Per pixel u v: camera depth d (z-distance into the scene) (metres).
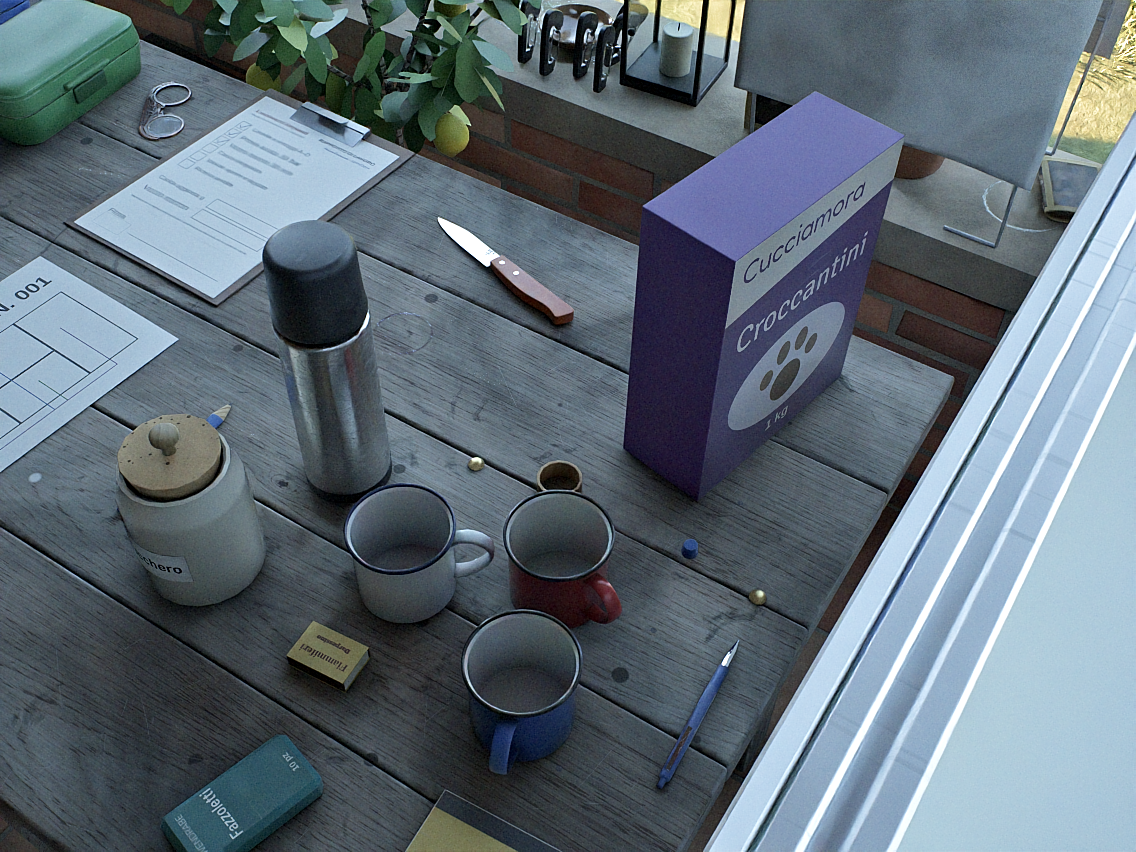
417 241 1.304
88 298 1.230
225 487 0.926
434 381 1.166
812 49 1.529
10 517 1.047
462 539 0.954
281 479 1.082
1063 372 0.271
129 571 1.013
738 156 0.949
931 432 1.904
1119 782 0.791
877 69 1.497
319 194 1.348
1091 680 0.841
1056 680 0.841
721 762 0.913
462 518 1.057
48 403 1.134
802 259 0.953
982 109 1.462
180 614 0.986
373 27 1.714
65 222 1.308
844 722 0.207
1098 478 0.963
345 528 0.948
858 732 0.206
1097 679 0.842
